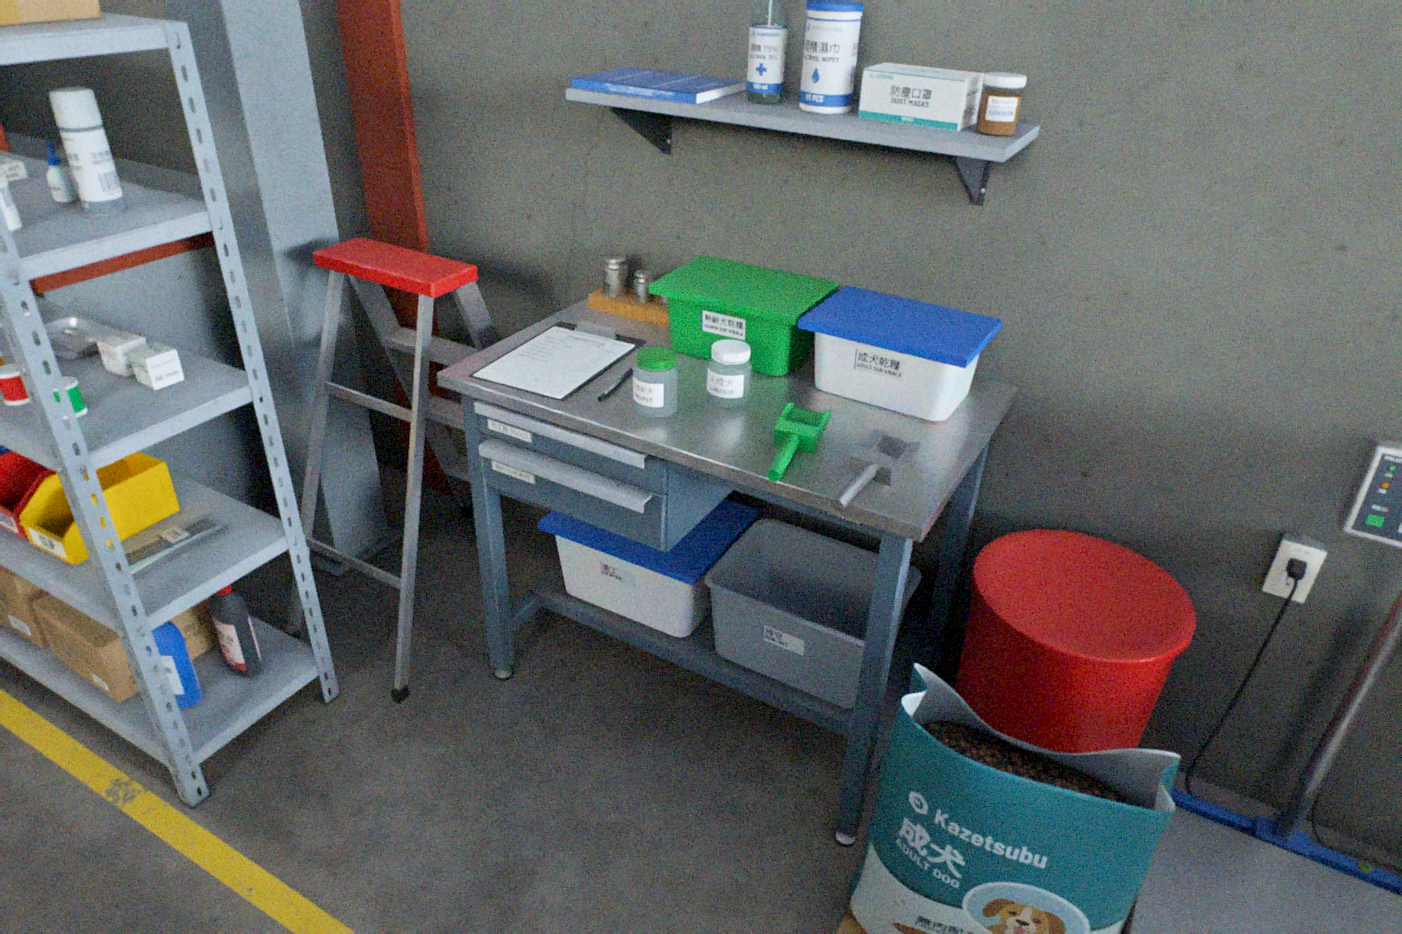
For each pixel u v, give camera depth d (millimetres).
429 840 1955
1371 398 1648
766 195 2067
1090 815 1362
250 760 2122
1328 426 1702
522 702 2300
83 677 2149
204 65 2070
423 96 2437
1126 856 1378
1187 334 1755
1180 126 1615
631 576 2219
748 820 2021
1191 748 2132
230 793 2042
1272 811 2083
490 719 2249
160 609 1800
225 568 1913
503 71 2276
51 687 2150
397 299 2789
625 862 1924
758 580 2361
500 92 2308
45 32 1373
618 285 2218
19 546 1956
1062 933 1469
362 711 2259
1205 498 1870
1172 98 1603
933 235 1917
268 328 2381
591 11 2087
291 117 2175
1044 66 1681
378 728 2214
